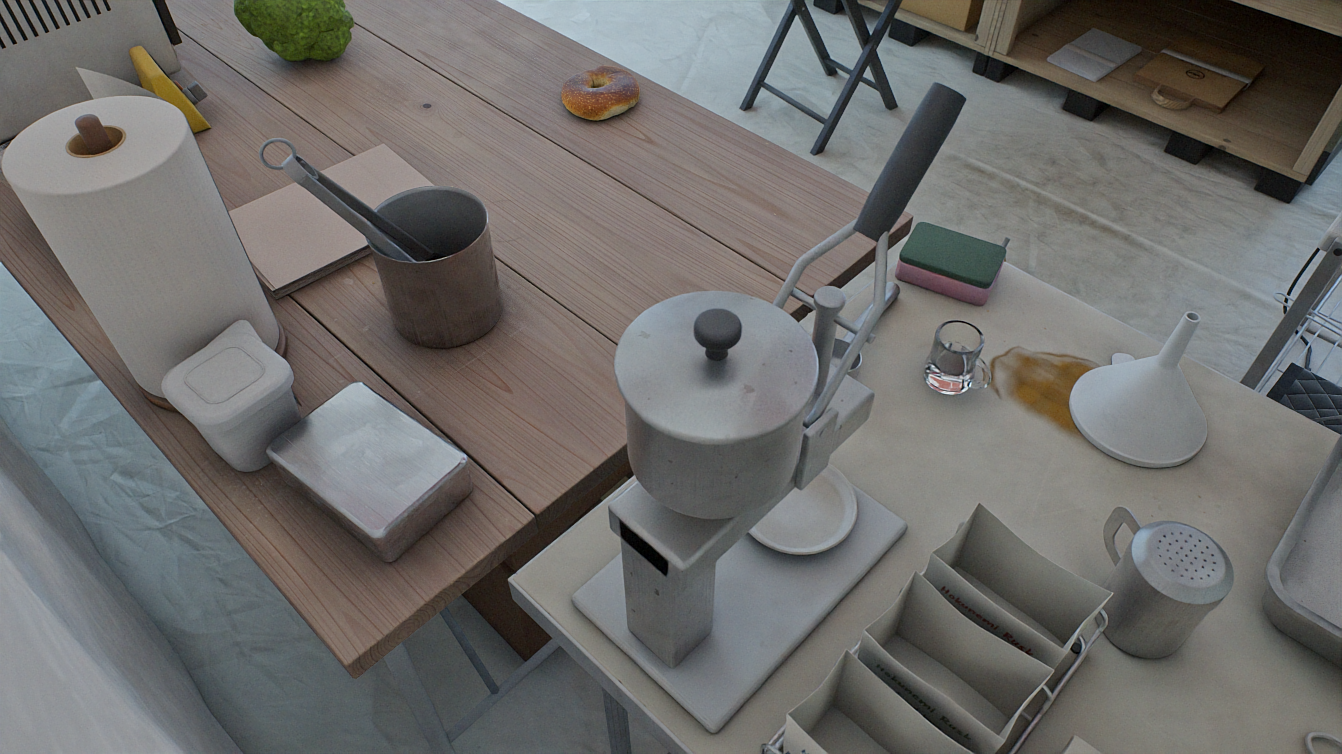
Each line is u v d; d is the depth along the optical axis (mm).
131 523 1598
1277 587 676
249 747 1342
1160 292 1972
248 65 1254
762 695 671
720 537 571
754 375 502
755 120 2410
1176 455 799
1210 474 799
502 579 1246
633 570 614
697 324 495
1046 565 661
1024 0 2361
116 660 710
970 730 579
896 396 859
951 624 644
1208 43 2497
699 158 1109
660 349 517
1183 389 791
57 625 458
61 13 1072
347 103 1191
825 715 654
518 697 1392
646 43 2674
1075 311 933
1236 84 2325
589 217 1036
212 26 1326
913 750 612
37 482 1050
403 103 1191
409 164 1103
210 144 1131
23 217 1039
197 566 1543
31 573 590
